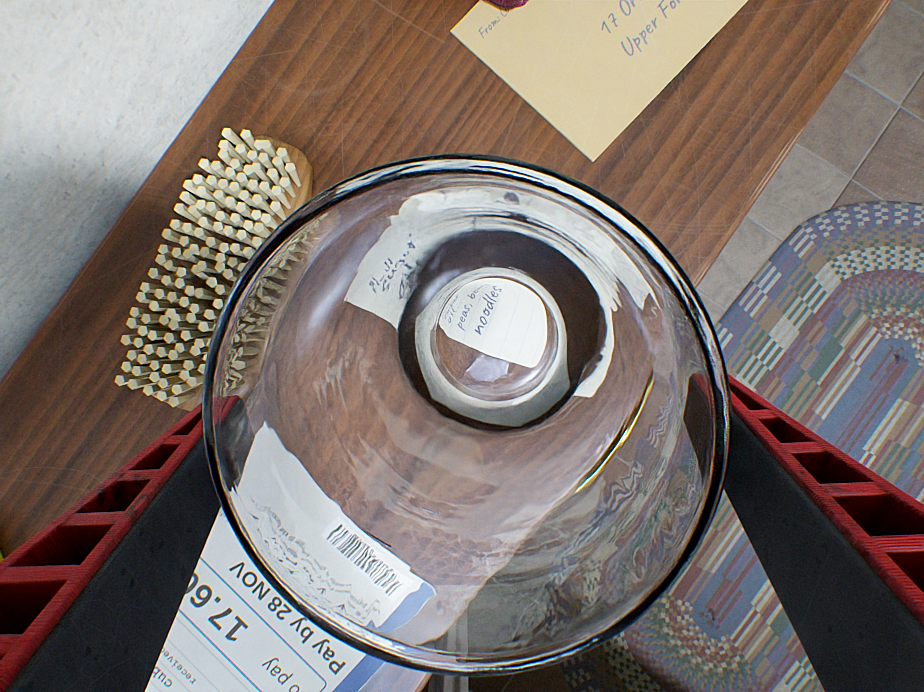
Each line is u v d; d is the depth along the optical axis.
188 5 0.294
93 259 0.311
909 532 0.063
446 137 0.308
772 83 0.304
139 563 0.068
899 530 0.064
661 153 0.304
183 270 0.272
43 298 0.330
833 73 0.304
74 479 0.304
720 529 1.161
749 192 0.302
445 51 0.311
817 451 0.073
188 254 0.272
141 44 0.283
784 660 1.144
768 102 0.304
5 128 0.248
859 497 0.065
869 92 1.205
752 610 1.151
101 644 0.060
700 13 0.306
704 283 1.194
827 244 1.187
